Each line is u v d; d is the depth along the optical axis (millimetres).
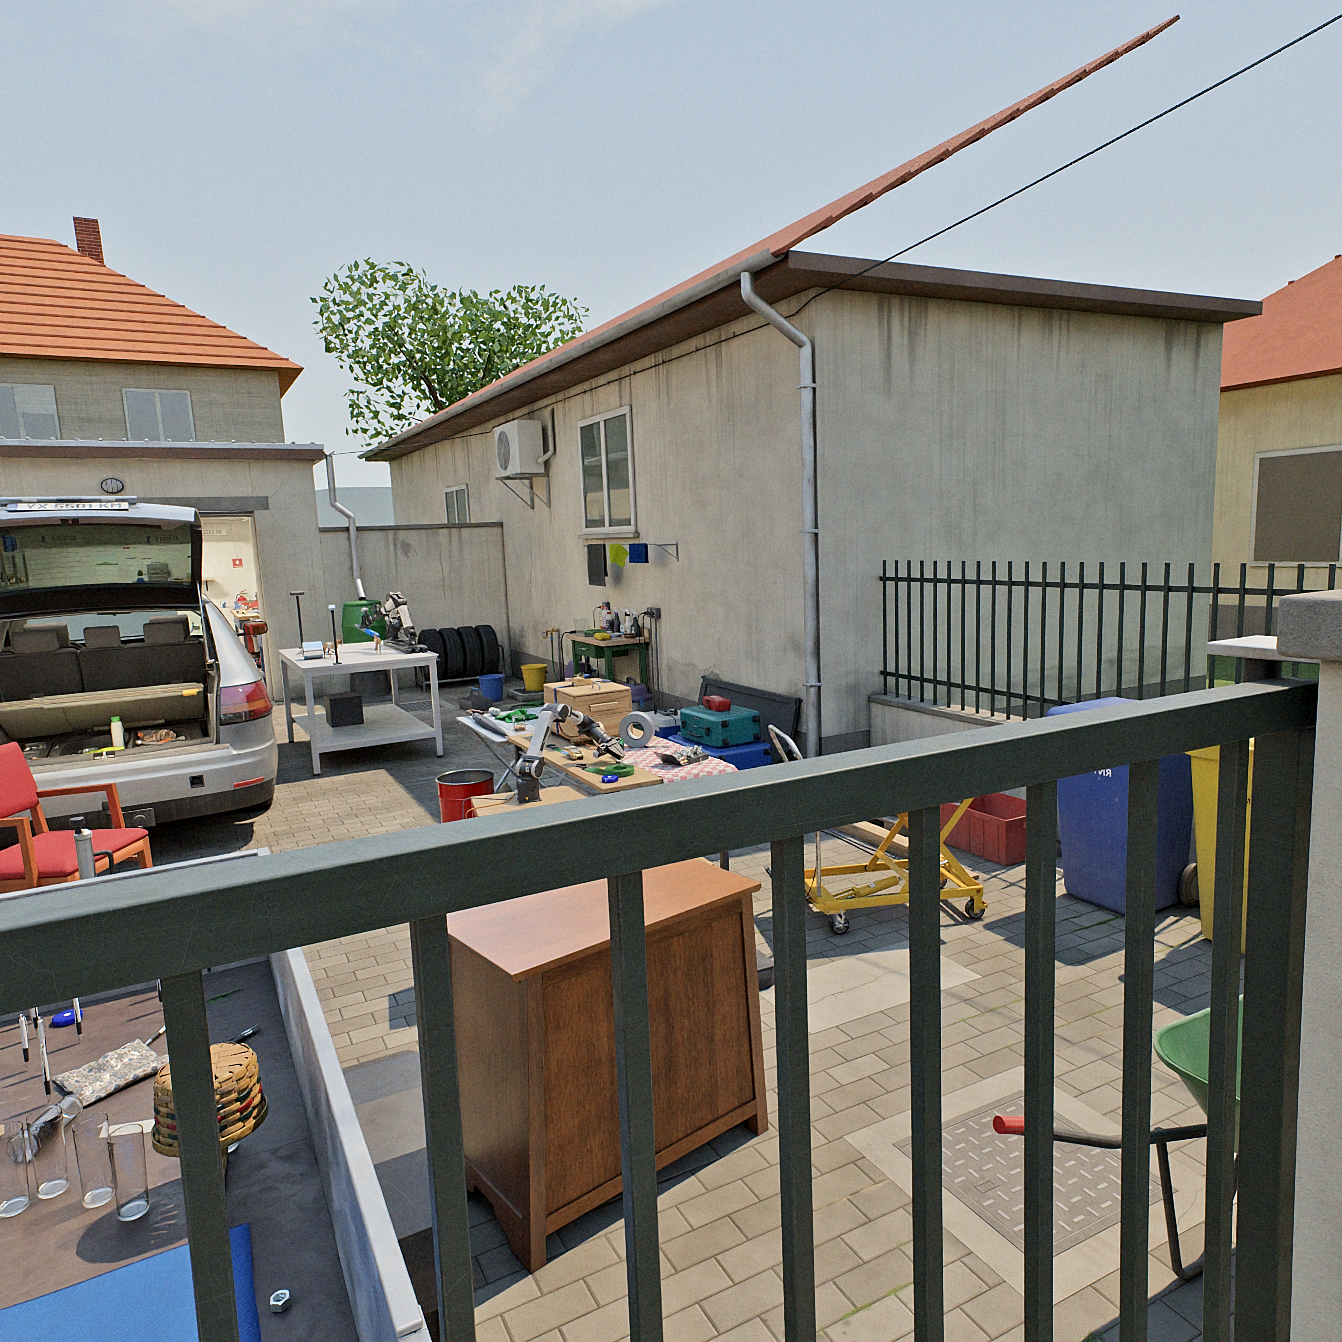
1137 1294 874
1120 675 4829
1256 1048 948
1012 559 6949
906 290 6109
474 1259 2353
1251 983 945
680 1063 2561
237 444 10283
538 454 10091
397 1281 1187
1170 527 7720
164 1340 1542
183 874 484
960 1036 3262
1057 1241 2341
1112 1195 2489
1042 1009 774
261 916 475
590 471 9252
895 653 6308
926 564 6575
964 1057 3135
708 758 4116
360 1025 3500
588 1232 2424
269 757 5676
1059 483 7084
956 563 6702
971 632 6842
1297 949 916
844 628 6307
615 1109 2431
